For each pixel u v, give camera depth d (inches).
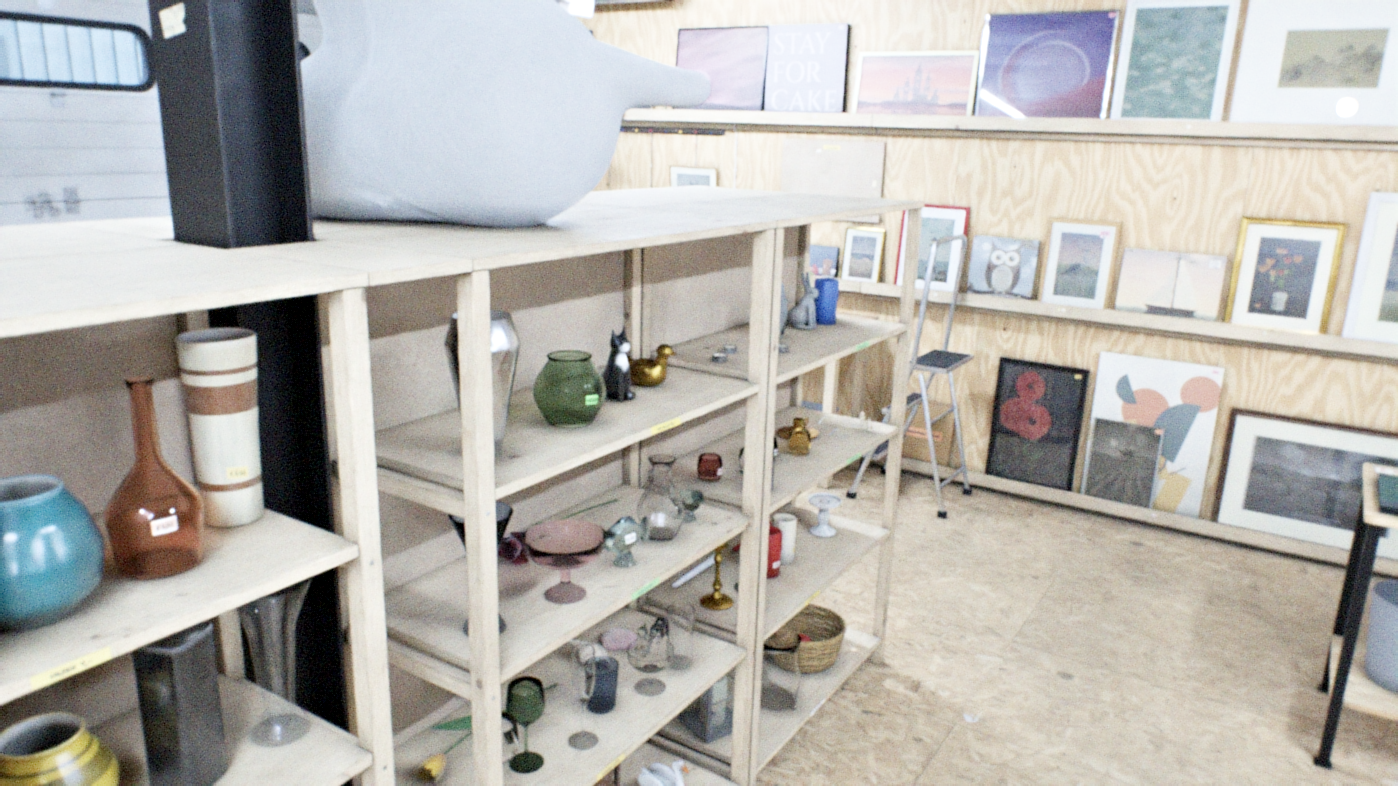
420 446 66.88
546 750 76.92
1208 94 156.93
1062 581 152.35
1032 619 140.05
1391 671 109.13
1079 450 180.80
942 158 183.52
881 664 126.95
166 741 49.50
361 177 67.55
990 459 188.40
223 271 47.47
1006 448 186.75
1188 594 149.30
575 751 76.91
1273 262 157.30
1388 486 107.08
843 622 119.73
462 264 53.86
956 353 182.62
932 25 179.56
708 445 109.18
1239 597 148.84
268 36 58.31
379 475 63.45
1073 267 173.73
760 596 93.22
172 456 57.59
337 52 66.71
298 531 52.64
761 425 87.58
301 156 58.92
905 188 188.54
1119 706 119.20
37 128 174.56
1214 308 162.20
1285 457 162.09
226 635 61.37
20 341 49.82
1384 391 153.51
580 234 68.04
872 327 112.55
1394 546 155.52
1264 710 119.32
